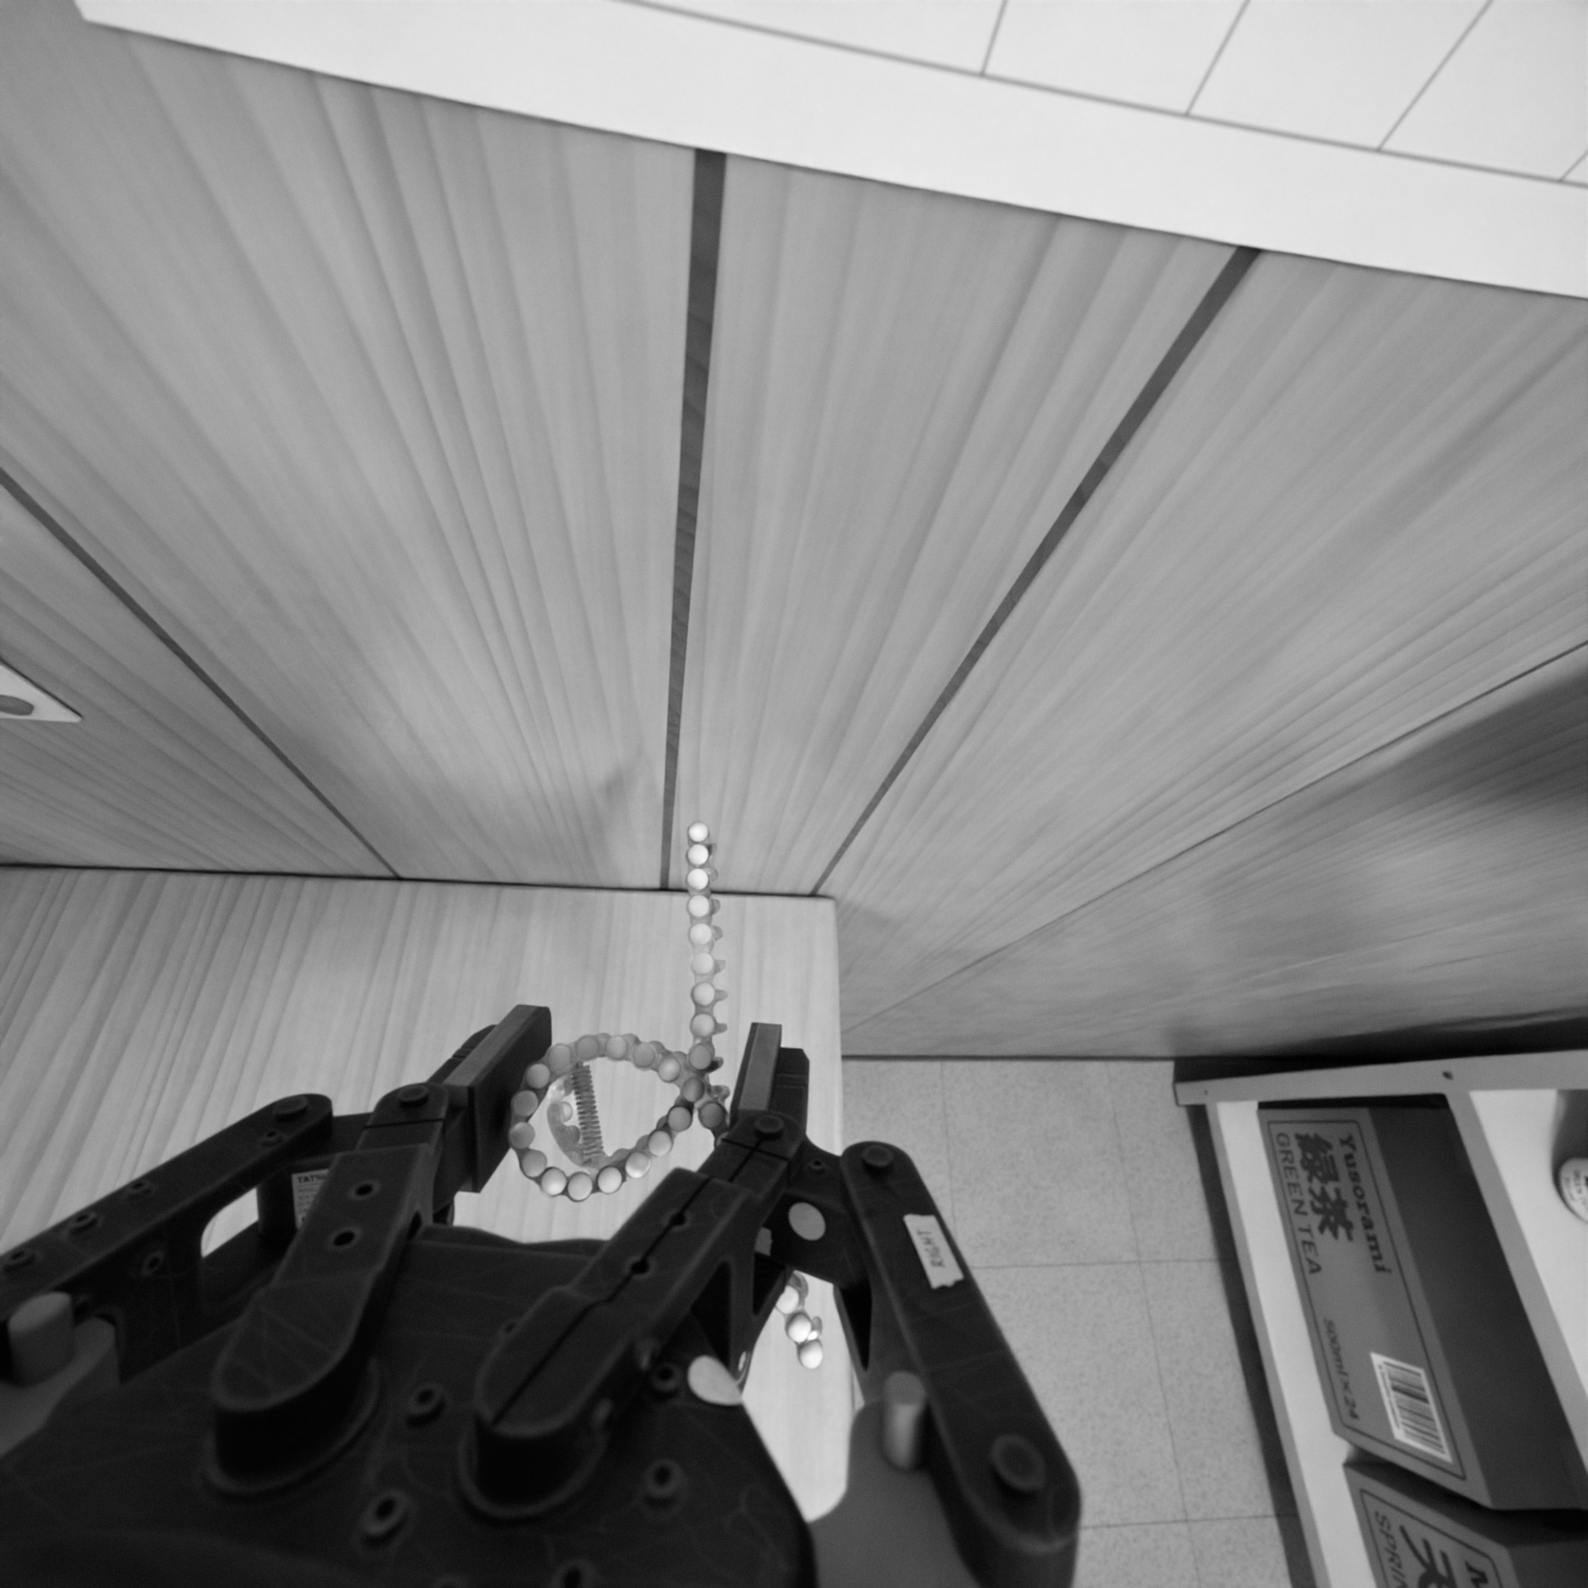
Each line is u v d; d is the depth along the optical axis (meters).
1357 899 0.412
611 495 0.147
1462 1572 0.908
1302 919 0.451
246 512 0.150
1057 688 0.213
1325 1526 1.026
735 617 0.183
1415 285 0.112
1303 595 0.176
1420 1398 0.956
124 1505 0.072
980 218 0.103
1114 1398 1.130
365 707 0.220
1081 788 0.276
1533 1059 0.795
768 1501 0.074
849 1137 1.217
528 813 0.293
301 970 0.339
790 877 0.369
